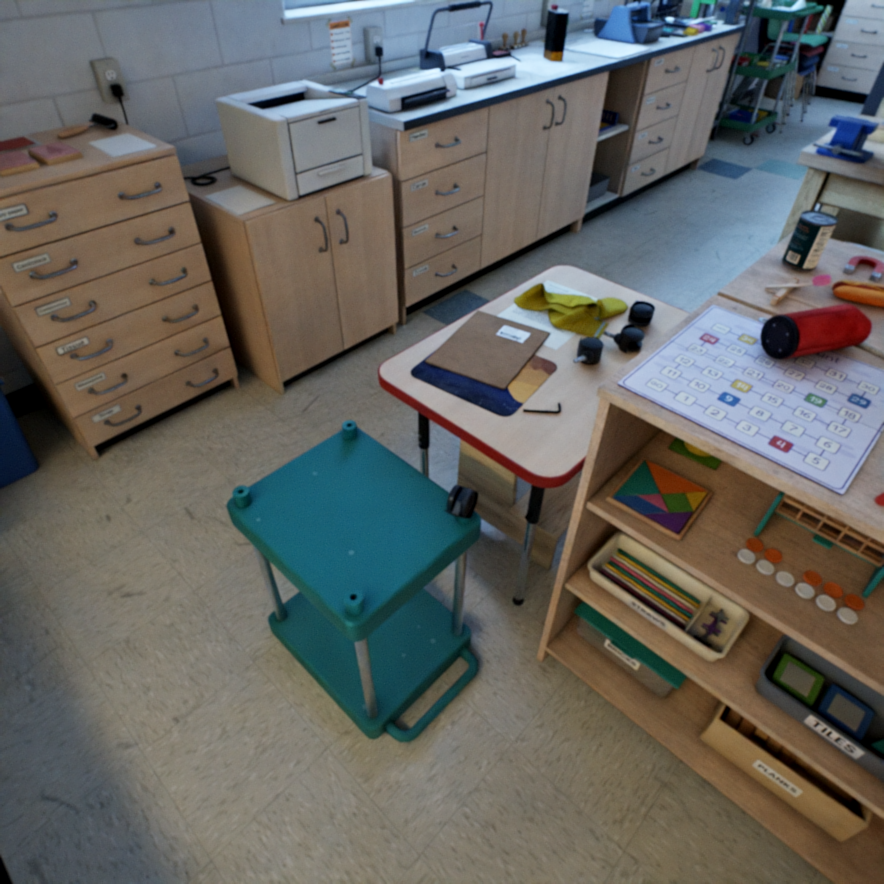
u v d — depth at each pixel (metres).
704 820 1.298
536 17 3.193
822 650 0.917
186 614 1.648
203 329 2.115
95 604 1.668
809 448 0.843
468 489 1.165
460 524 1.226
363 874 1.221
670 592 1.284
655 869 1.232
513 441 1.262
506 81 2.548
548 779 1.354
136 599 1.681
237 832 1.273
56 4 1.760
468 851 1.252
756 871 1.232
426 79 2.261
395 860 1.239
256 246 1.928
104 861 1.233
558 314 1.622
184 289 1.990
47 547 1.808
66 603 1.670
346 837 1.268
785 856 1.251
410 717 1.451
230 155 2.082
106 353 1.903
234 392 2.361
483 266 2.919
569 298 1.657
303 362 2.323
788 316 0.959
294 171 1.932
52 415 2.250
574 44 3.088
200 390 2.231
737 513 1.110
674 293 2.965
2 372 2.133
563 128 2.851
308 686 1.505
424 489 1.296
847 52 5.405
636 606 1.246
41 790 1.328
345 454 1.373
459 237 2.682
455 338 1.533
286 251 2.020
